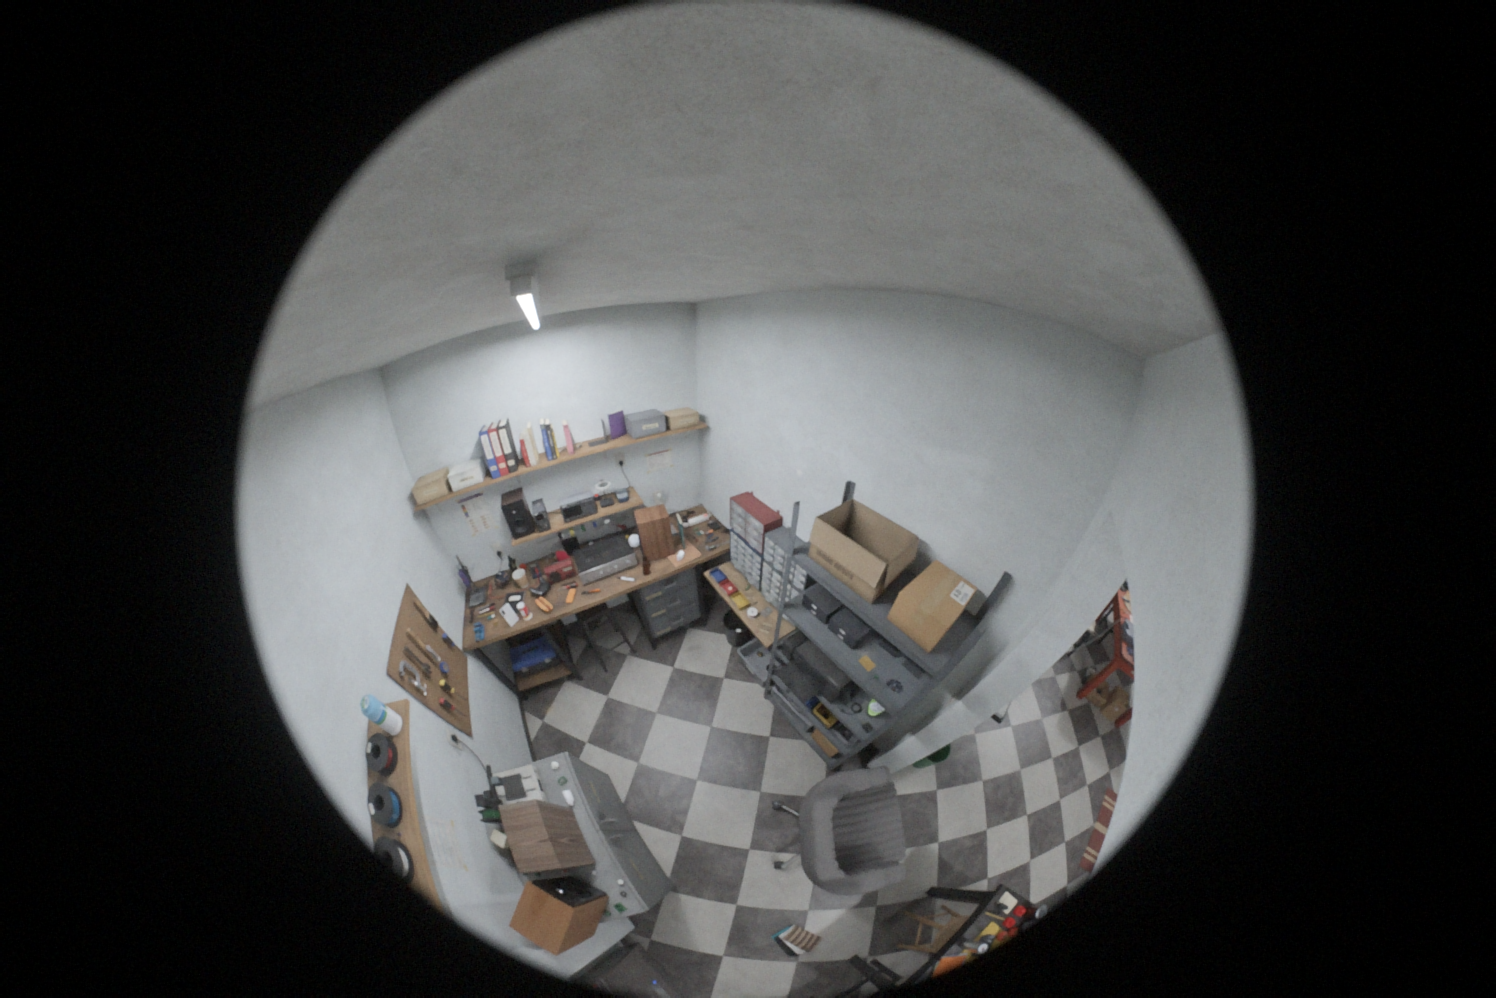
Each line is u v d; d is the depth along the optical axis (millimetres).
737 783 1505
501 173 109
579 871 527
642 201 267
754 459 1897
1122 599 1543
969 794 1155
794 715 1809
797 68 52
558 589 1820
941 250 347
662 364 2003
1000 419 708
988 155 81
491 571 1833
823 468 1434
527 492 1814
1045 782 942
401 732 352
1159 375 187
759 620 1838
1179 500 117
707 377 2075
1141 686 84
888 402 1038
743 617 1856
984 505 829
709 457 2410
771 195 269
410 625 827
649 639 2325
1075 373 460
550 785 872
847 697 1374
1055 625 547
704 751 1702
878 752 1581
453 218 138
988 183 118
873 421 1122
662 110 95
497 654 1783
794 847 1090
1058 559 623
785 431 1580
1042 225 133
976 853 716
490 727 1126
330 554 406
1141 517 224
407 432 1107
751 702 2057
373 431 802
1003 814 895
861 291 944
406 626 791
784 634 1747
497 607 1601
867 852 746
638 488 2350
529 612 1587
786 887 835
